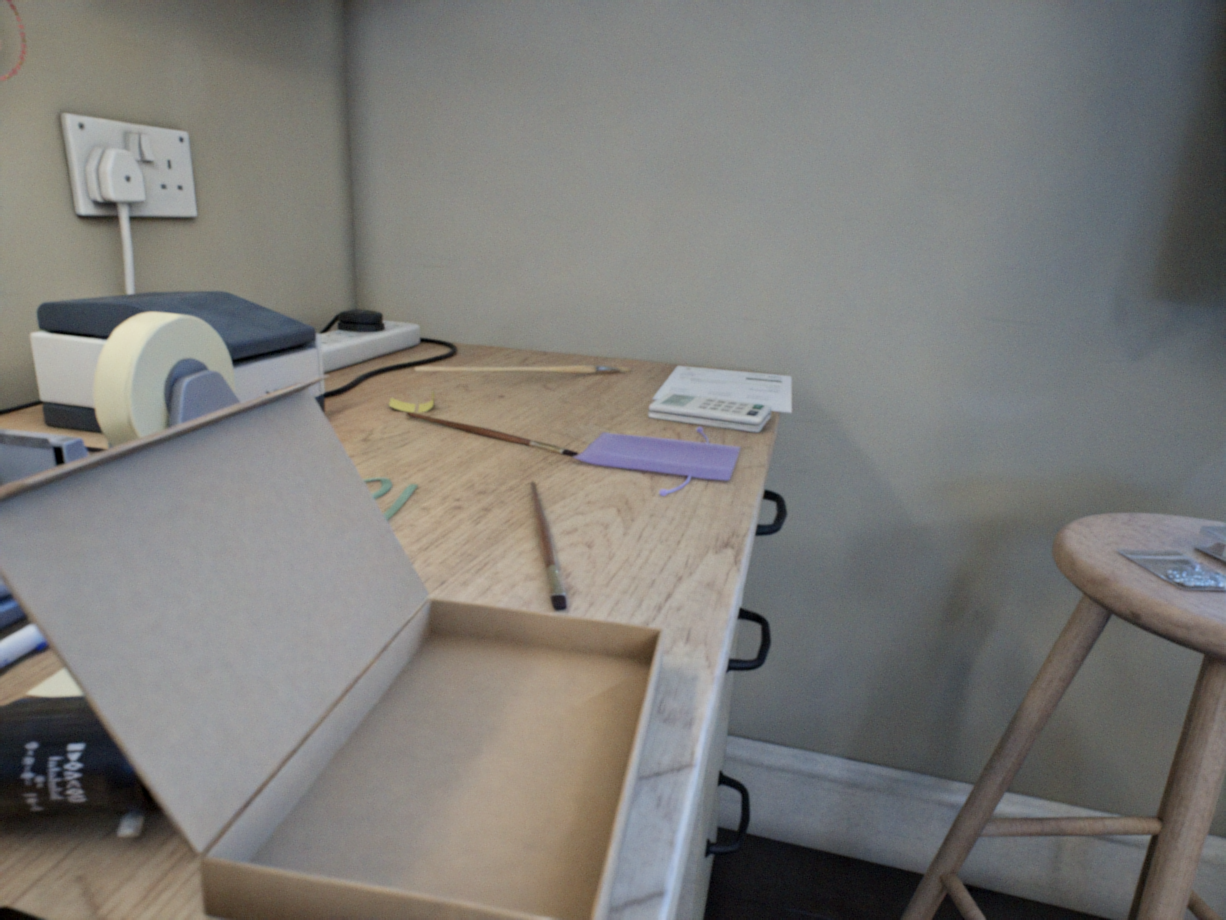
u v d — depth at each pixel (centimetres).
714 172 106.3
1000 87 96.4
